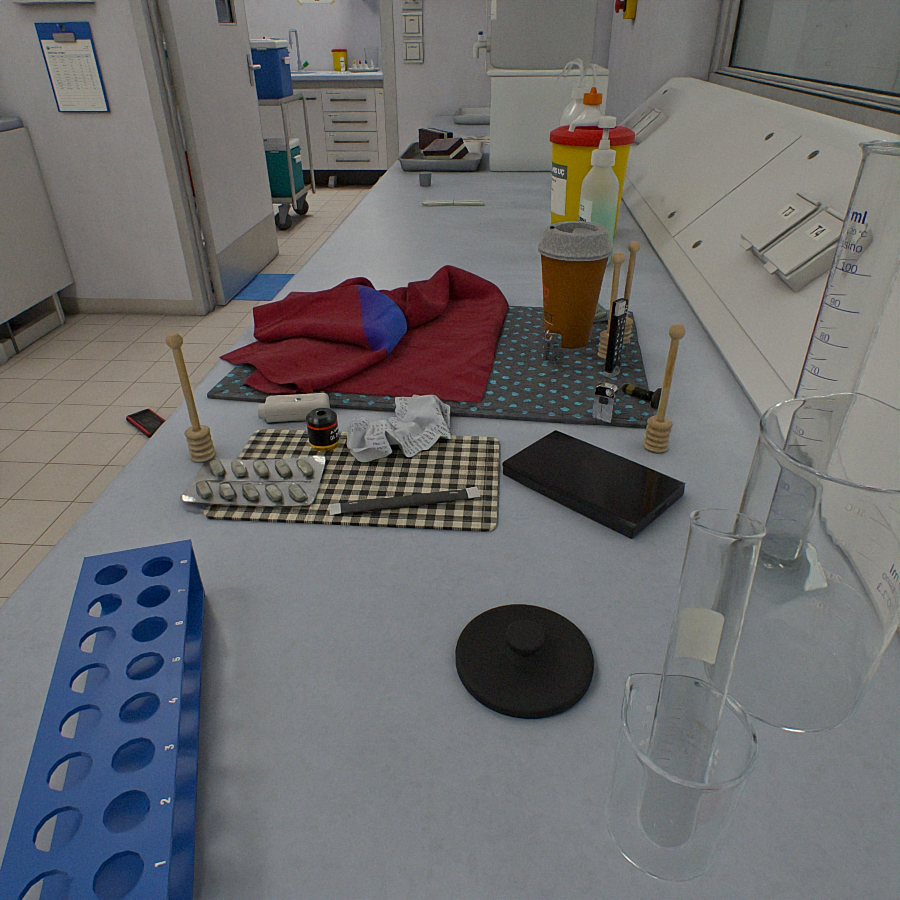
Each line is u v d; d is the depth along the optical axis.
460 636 0.389
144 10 2.701
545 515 0.496
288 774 0.326
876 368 0.547
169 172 3.011
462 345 0.748
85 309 3.400
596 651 0.388
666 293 0.905
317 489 0.521
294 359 0.698
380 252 1.087
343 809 0.311
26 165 2.964
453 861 0.291
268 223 4.045
